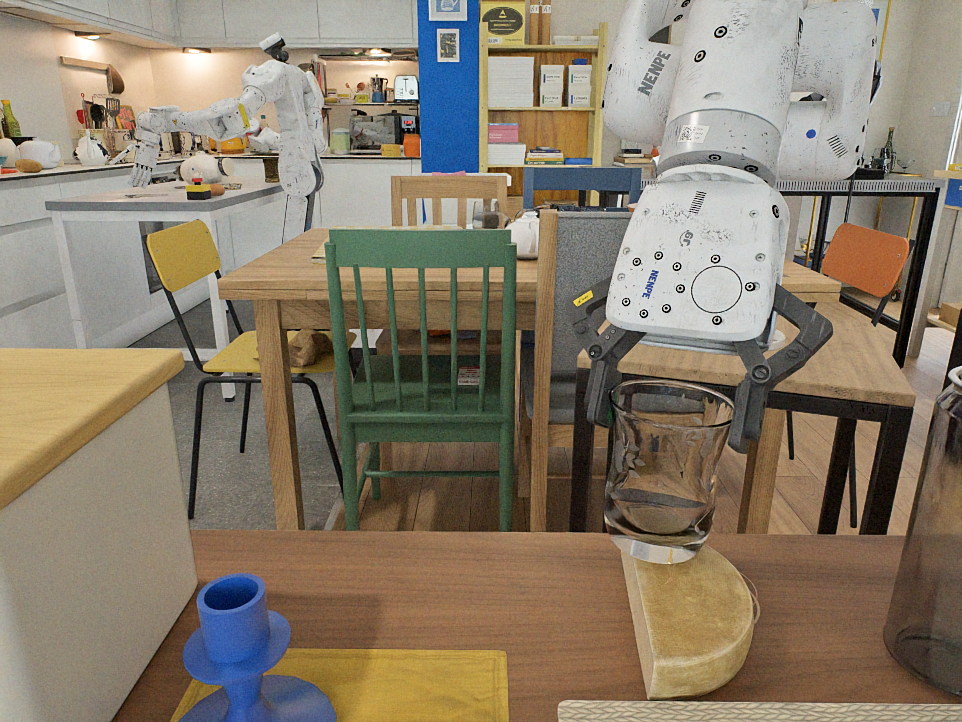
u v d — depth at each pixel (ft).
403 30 14.761
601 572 1.559
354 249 4.588
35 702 0.955
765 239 1.332
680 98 1.458
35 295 8.937
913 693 1.226
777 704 1.183
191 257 6.448
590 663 1.293
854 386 2.589
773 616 1.420
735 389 2.739
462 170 14.544
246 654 1.007
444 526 6.385
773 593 1.490
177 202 8.409
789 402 2.680
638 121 1.725
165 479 1.330
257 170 14.781
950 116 13.354
